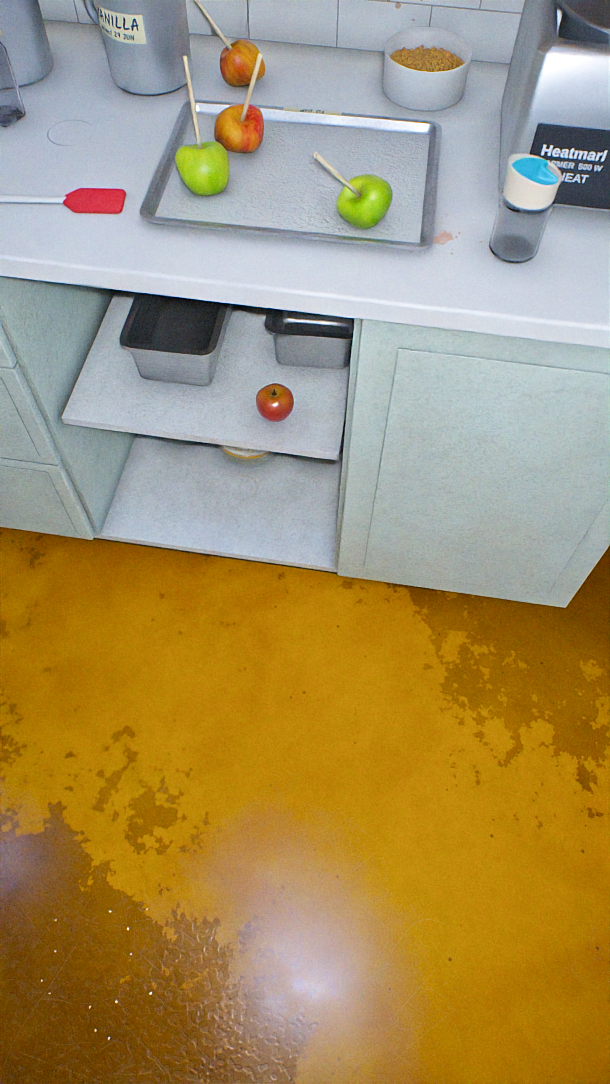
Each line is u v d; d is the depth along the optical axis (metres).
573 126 0.932
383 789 1.511
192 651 1.660
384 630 1.692
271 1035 1.294
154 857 1.439
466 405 1.107
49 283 1.259
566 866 1.441
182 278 0.966
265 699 1.605
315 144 1.116
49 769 1.522
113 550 1.791
